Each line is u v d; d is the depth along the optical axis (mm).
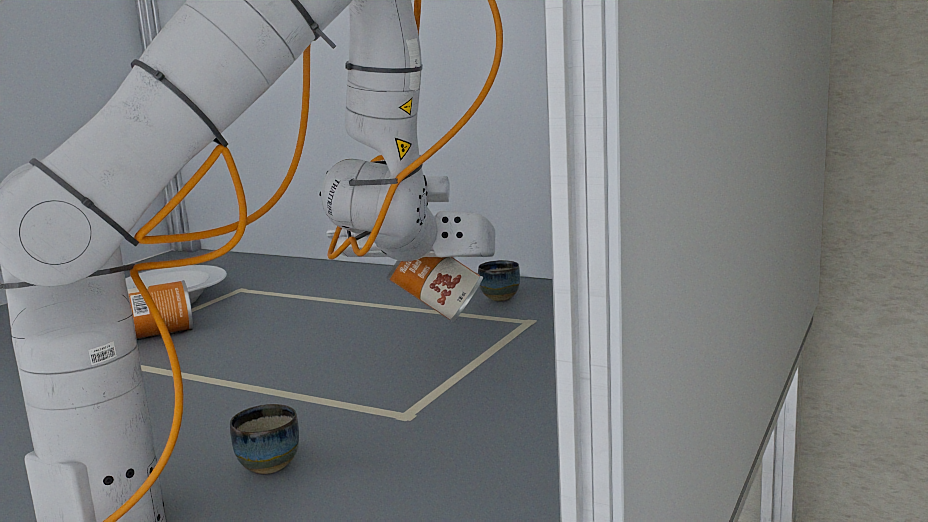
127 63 1702
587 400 453
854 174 1249
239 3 672
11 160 1501
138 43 1722
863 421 1330
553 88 412
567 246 429
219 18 670
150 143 662
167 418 1003
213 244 1813
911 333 1266
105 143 650
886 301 1272
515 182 1454
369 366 1126
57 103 1572
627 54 406
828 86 1193
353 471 856
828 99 1241
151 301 735
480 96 806
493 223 1493
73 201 644
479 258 1523
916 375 1277
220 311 1394
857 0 1193
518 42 1390
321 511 787
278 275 1589
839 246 1283
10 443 962
